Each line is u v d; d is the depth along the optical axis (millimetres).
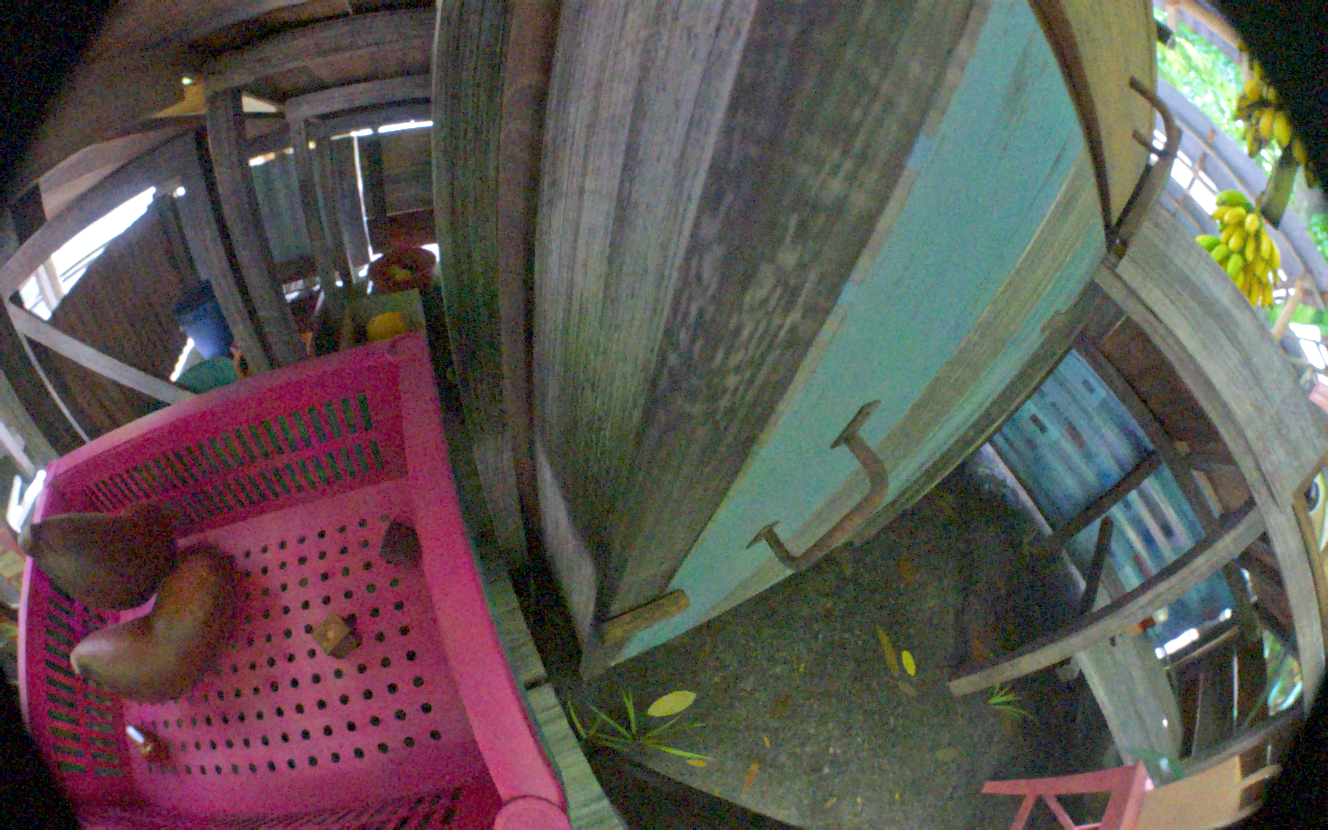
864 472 320
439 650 221
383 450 269
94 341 304
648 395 128
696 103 104
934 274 119
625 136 145
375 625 217
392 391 245
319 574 223
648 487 146
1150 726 326
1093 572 670
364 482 275
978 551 1055
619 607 262
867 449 192
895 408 220
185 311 727
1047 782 405
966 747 636
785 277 87
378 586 235
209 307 728
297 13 182
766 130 60
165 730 87
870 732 661
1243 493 289
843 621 832
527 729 125
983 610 910
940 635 840
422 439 196
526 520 838
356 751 174
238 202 334
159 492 155
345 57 390
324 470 251
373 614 242
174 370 700
